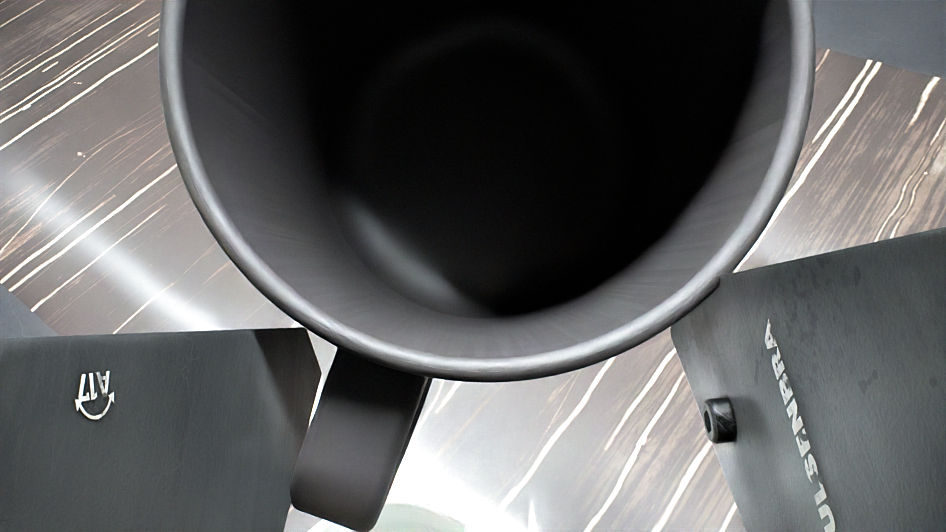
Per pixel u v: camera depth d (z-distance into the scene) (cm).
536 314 16.4
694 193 12.6
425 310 17.2
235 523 8.7
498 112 18.9
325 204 17.3
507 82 18.9
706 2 11.8
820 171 43.4
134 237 48.7
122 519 6.4
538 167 18.9
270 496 9.9
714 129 12.4
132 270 46.7
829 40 51.1
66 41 66.8
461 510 33.6
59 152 56.0
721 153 11.8
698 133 13.3
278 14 12.6
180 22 9.3
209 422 8.3
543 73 18.9
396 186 18.9
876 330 5.3
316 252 13.4
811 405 6.7
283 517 10.3
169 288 45.2
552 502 33.2
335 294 11.3
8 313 46.1
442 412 37.0
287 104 14.4
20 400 5.3
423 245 18.9
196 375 8.1
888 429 5.3
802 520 7.3
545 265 18.9
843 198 41.9
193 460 7.8
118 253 47.9
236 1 10.9
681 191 13.7
